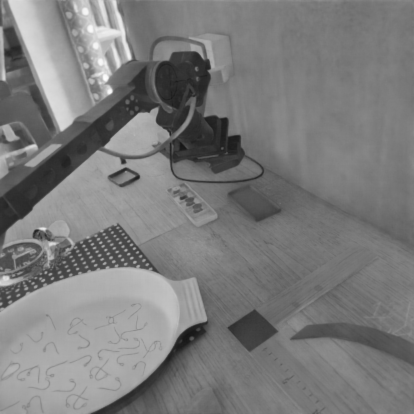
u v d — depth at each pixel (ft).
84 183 3.329
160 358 1.574
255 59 2.593
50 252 2.329
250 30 2.519
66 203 3.095
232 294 2.002
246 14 2.490
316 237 2.251
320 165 2.447
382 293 1.853
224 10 2.679
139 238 2.541
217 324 1.865
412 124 1.777
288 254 2.174
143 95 1.803
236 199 2.705
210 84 2.357
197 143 2.239
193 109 2.040
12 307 1.986
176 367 1.717
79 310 2.069
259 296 1.961
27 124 3.799
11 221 1.352
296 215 2.452
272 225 2.410
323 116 2.249
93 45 7.063
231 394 1.575
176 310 1.834
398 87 1.762
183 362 1.731
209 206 2.635
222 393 1.585
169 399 1.604
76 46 7.074
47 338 1.952
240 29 2.607
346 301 1.849
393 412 1.417
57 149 1.474
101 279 2.095
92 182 3.320
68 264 2.446
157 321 1.912
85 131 1.555
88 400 1.637
